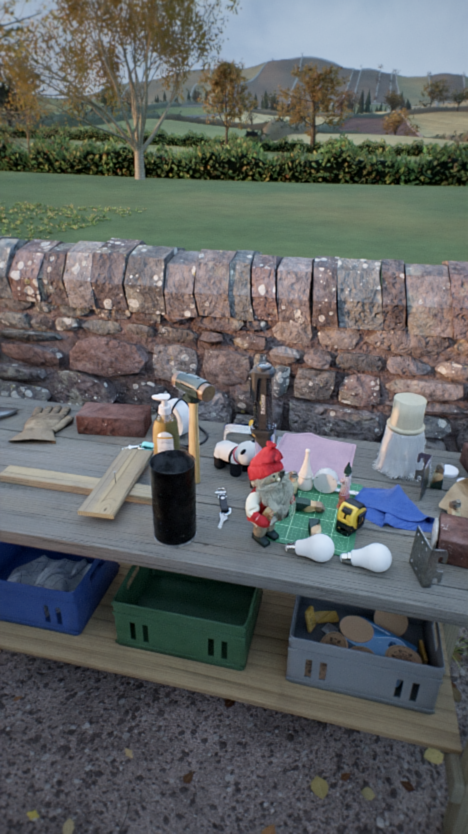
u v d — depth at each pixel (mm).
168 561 1186
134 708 1767
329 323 1842
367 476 1490
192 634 1536
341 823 1490
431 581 1111
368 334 1861
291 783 1575
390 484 1457
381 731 1417
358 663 1433
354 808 1523
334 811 1515
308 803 1531
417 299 1767
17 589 1625
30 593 1620
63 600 1600
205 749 1655
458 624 1076
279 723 1730
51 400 2300
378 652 1540
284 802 1532
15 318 2133
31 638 1656
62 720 1731
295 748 1662
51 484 1399
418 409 1409
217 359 2017
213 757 1635
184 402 1674
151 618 1547
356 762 1631
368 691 1472
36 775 1588
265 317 1902
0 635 1665
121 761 1622
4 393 2299
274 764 1620
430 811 1523
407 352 1841
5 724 1720
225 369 2016
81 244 2090
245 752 1649
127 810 1505
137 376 2149
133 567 1691
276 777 1589
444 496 1412
